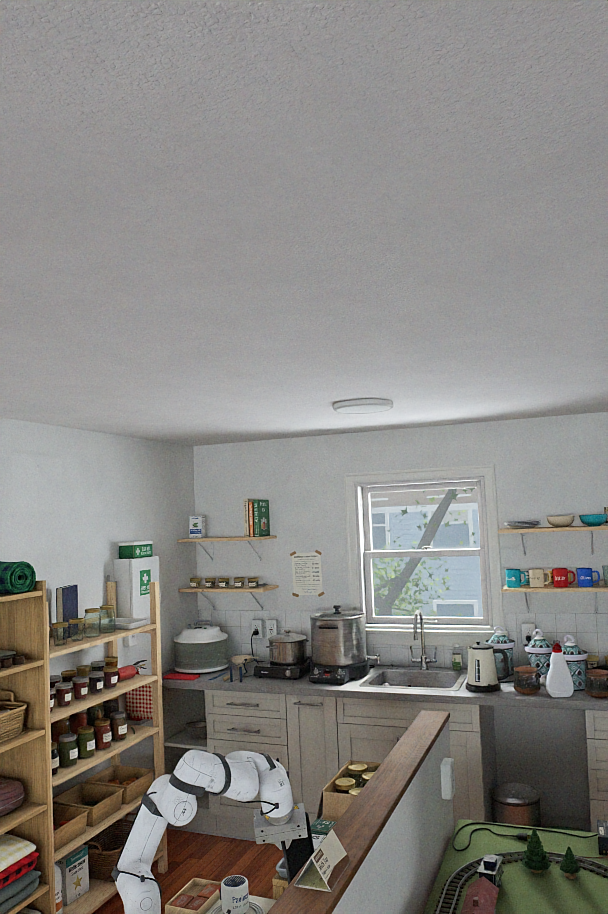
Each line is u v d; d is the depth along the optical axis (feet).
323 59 2.497
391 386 9.252
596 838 7.527
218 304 5.379
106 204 3.586
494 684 11.596
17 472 10.738
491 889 6.128
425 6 2.242
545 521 13.010
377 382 8.924
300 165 3.272
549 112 2.890
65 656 11.440
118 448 13.203
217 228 3.955
